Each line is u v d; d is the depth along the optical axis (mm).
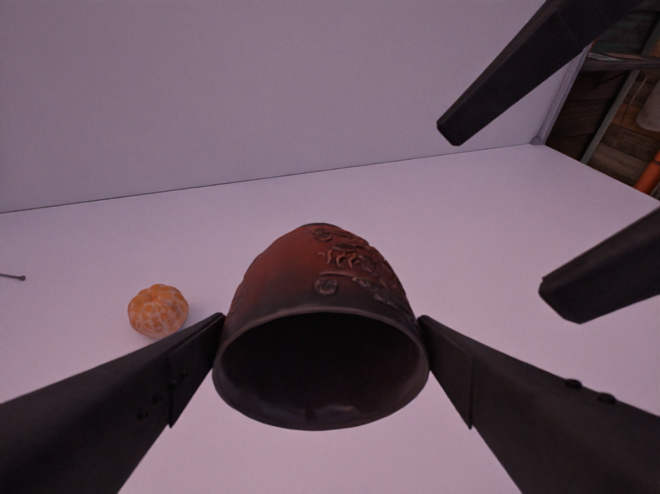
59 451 51
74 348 420
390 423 375
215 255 566
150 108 606
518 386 71
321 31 636
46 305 467
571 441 55
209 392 389
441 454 354
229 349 126
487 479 340
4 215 611
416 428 373
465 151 961
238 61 614
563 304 68
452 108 137
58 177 616
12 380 385
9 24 479
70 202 649
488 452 359
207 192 712
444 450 358
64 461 52
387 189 770
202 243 587
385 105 779
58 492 50
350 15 638
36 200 625
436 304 514
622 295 66
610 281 64
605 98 1340
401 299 117
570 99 1261
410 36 705
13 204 615
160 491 315
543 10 119
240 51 606
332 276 109
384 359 148
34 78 523
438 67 772
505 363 80
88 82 551
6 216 609
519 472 68
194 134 660
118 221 619
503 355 86
